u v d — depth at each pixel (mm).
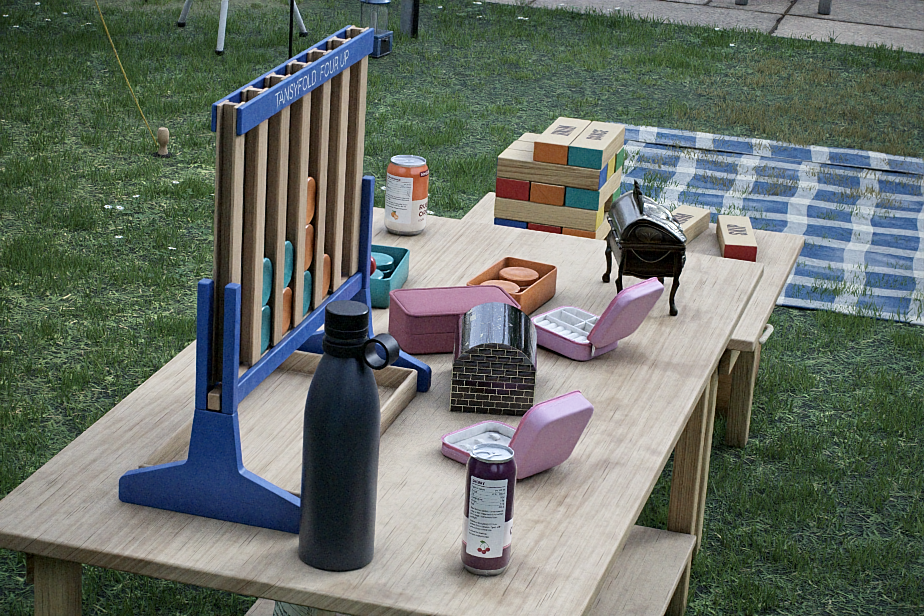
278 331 2477
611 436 2671
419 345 2886
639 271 3082
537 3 8096
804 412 4404
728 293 3210
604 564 2338
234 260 2304
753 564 3731
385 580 2270
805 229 5579
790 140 6423
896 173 6146
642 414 2745
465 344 2710
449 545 2358
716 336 3032
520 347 2696
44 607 2377
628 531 2446
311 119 2530
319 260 2584
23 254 5008
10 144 5889
